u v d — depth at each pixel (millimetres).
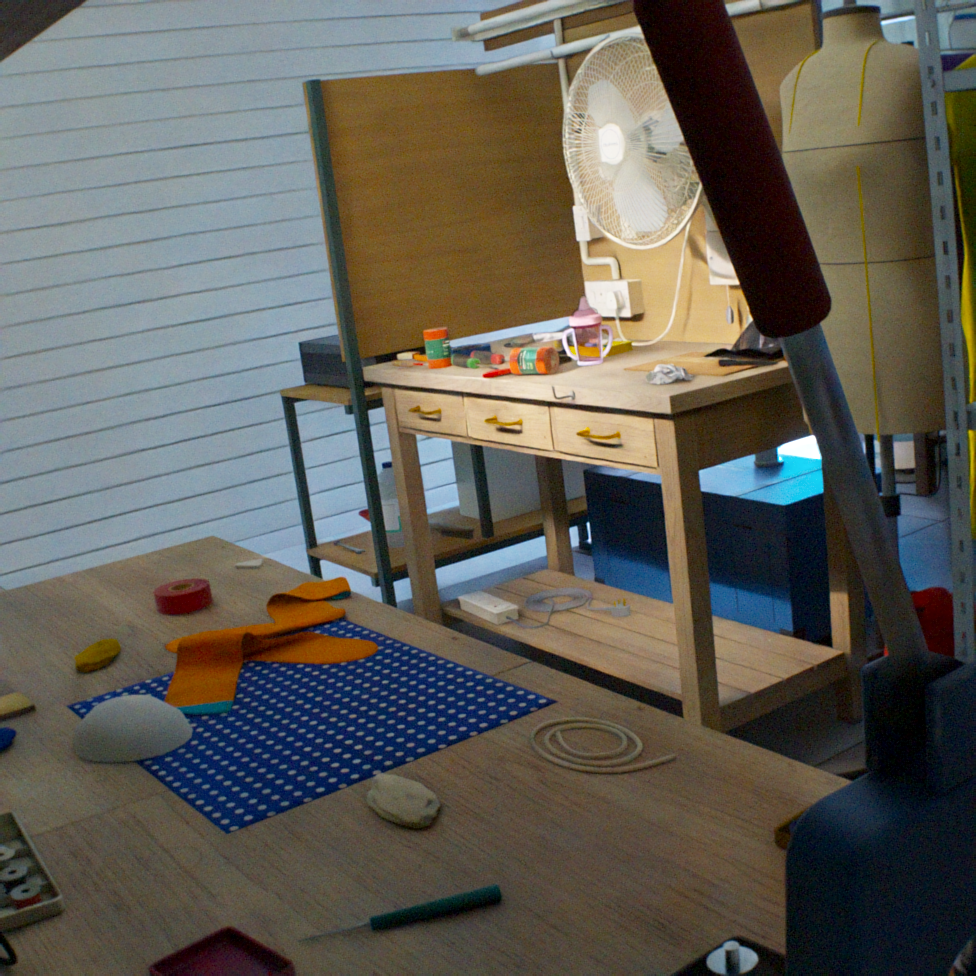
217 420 4917
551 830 855
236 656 1254
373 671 1191
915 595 3052
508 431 2992
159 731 1063
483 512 3841
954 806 448
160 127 4658
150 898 825
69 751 1086
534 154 3769
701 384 2522
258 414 5007
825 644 3416
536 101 3752
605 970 690
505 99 3693
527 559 4561
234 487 4988
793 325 388
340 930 756
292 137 4948
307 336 5082
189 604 1441
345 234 3469
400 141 3526
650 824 845
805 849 445
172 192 4714
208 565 1632
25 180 4414
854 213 2171
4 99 4337
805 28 2597
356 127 3448
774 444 2676
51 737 1122
